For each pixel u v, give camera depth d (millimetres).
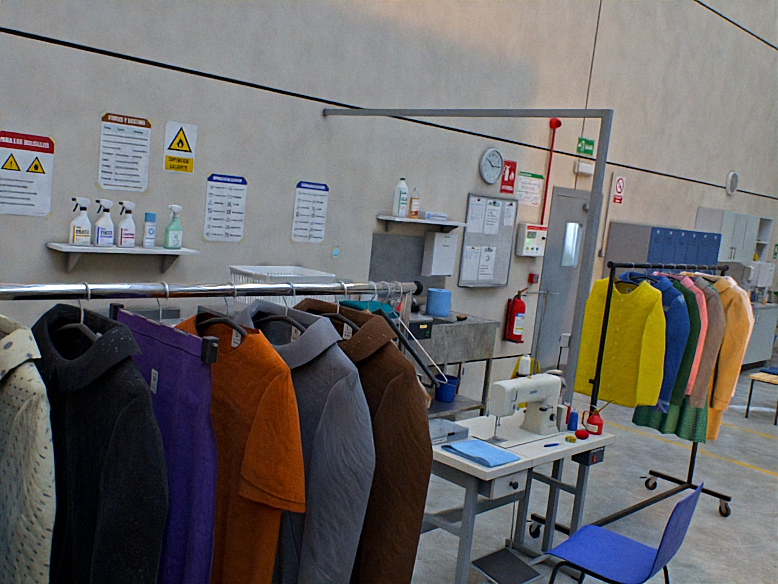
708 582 4119
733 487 5705
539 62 7131
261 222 5225
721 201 10513
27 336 1207
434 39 6114
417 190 6079
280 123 5205
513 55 6846
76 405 1344
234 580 1561
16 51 3985
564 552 3213
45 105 4126
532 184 7364
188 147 4751
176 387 1445
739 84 10298
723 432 7244
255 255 5234
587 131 7892
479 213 6849
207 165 4865
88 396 1314
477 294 7039
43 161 4162
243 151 5035
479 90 6598
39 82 4087
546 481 4087
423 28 6009
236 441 1544
